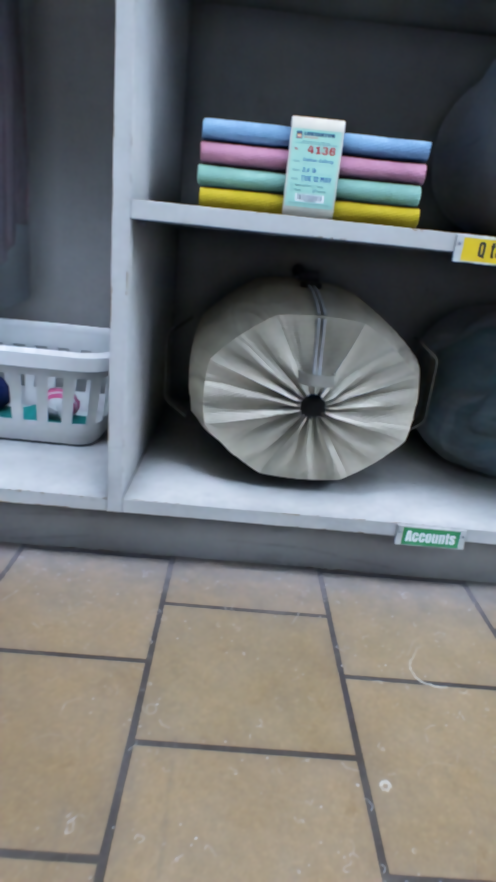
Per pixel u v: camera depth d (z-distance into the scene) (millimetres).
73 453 852
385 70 988
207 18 963
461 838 451
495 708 586
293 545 793
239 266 1094
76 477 774
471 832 457
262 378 734
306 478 793
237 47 976
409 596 763
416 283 1105
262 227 621
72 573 737
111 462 709
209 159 679
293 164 669
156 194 778
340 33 970
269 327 720
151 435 949
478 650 671
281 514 735
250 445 768
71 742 499
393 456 977
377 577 799
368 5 901
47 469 789
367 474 888
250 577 768
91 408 856
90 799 452
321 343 718
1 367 820
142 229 697
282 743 520
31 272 1097
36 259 1089
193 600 708
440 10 892
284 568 798
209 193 690
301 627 679
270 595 734
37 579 718
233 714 546
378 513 760
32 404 1031
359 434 767
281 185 685
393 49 978
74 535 787
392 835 448
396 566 804
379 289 1109
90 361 803
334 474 791
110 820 437
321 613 709
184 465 850
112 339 659
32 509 774
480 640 689
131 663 596
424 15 916
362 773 498
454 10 887
